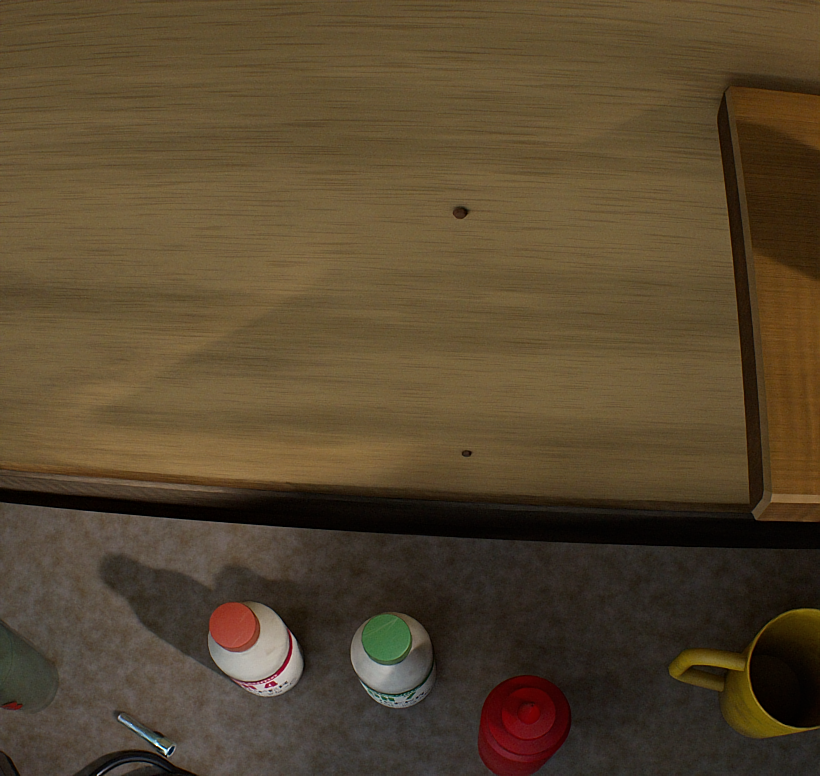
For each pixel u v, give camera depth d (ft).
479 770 2.393
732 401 2.044
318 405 2.207
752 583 2.563
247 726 2.461
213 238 1.643
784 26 1.118
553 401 2.104
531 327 1.835
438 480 2.564
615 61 1.212
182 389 2.185
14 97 1.331
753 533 2.963
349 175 1.470
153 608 2.602
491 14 1.160
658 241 1.559
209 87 1.308
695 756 2.376
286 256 1.679
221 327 1.918
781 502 0.964
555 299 1.741
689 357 1.889
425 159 1.424
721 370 1.926
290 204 1.545
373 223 1.577
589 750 2.401
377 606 2.586
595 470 2.432
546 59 1.222
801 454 0.978
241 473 2.628
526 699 1.901
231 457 2.530
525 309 1.779
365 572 2.627
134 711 2.482
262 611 2.259
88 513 2.724
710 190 1.429
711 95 1.248
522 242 1.594
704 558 2.600
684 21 1.135
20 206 1.581
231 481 2.856
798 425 0.992
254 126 1.380
